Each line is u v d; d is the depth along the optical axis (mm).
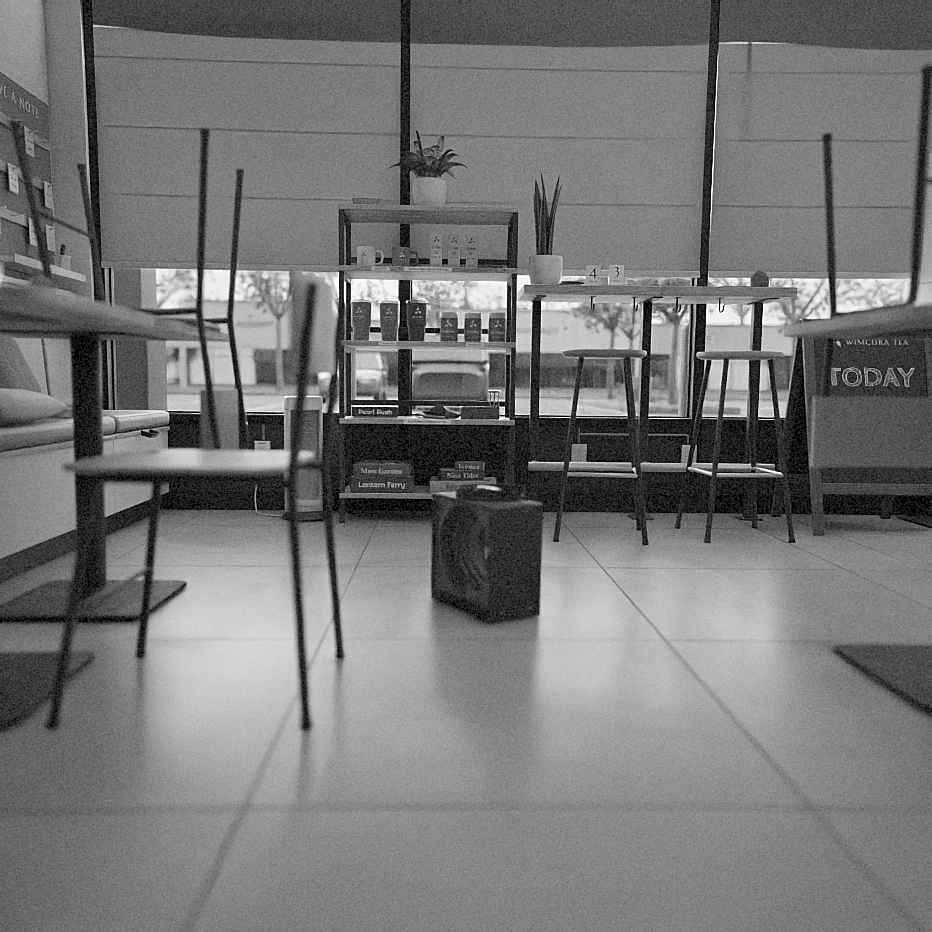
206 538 3335
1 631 2095
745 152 3983
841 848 1157
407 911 1004
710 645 2036
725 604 2419
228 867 1091
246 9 3870
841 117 3984
